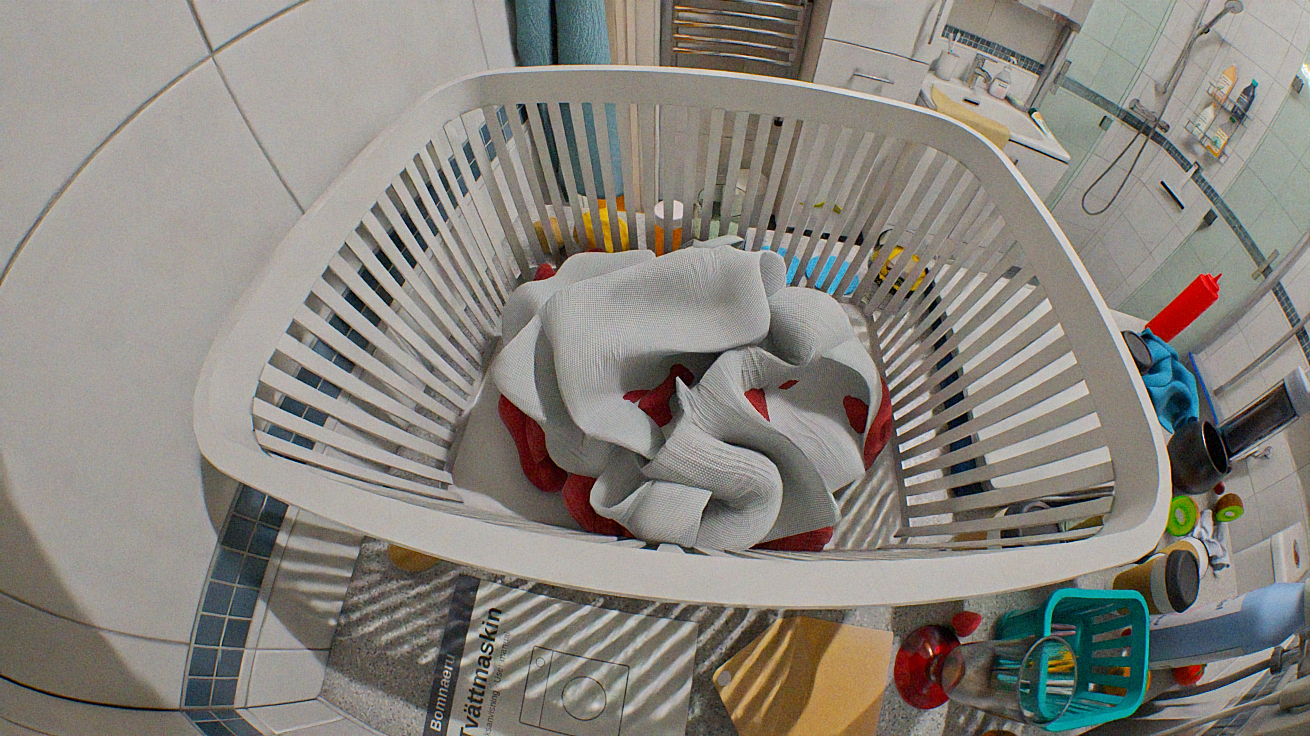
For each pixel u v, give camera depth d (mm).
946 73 1149
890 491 346
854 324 456
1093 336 174
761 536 239
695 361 347
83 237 69
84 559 59
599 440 290
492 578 298
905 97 1079
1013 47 1041
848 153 335
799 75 1345
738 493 252
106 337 89
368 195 238
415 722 221
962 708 231
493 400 389
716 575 105
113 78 60
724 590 103
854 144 328
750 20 1242
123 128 77
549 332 293
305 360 196
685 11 1186
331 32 191
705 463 233
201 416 118
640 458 259
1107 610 224
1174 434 333
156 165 103
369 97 249
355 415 236
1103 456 311
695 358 346
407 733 214
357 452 226
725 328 299
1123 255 1350
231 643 147
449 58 330
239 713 129
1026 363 227
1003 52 1072
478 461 353
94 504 74
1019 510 234
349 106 233
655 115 1521
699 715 246
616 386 297
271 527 205
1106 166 1244
